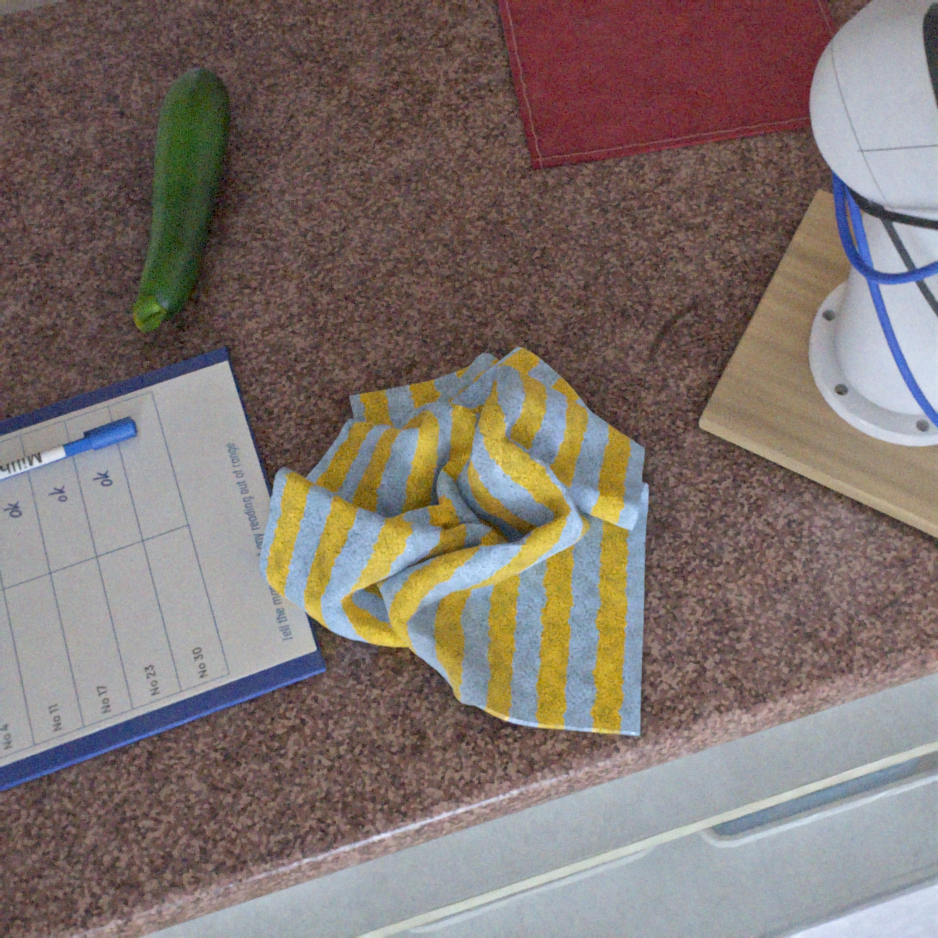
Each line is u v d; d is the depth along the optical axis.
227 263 1.092
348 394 1.032
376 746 0.906
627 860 1.359
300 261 1.090
